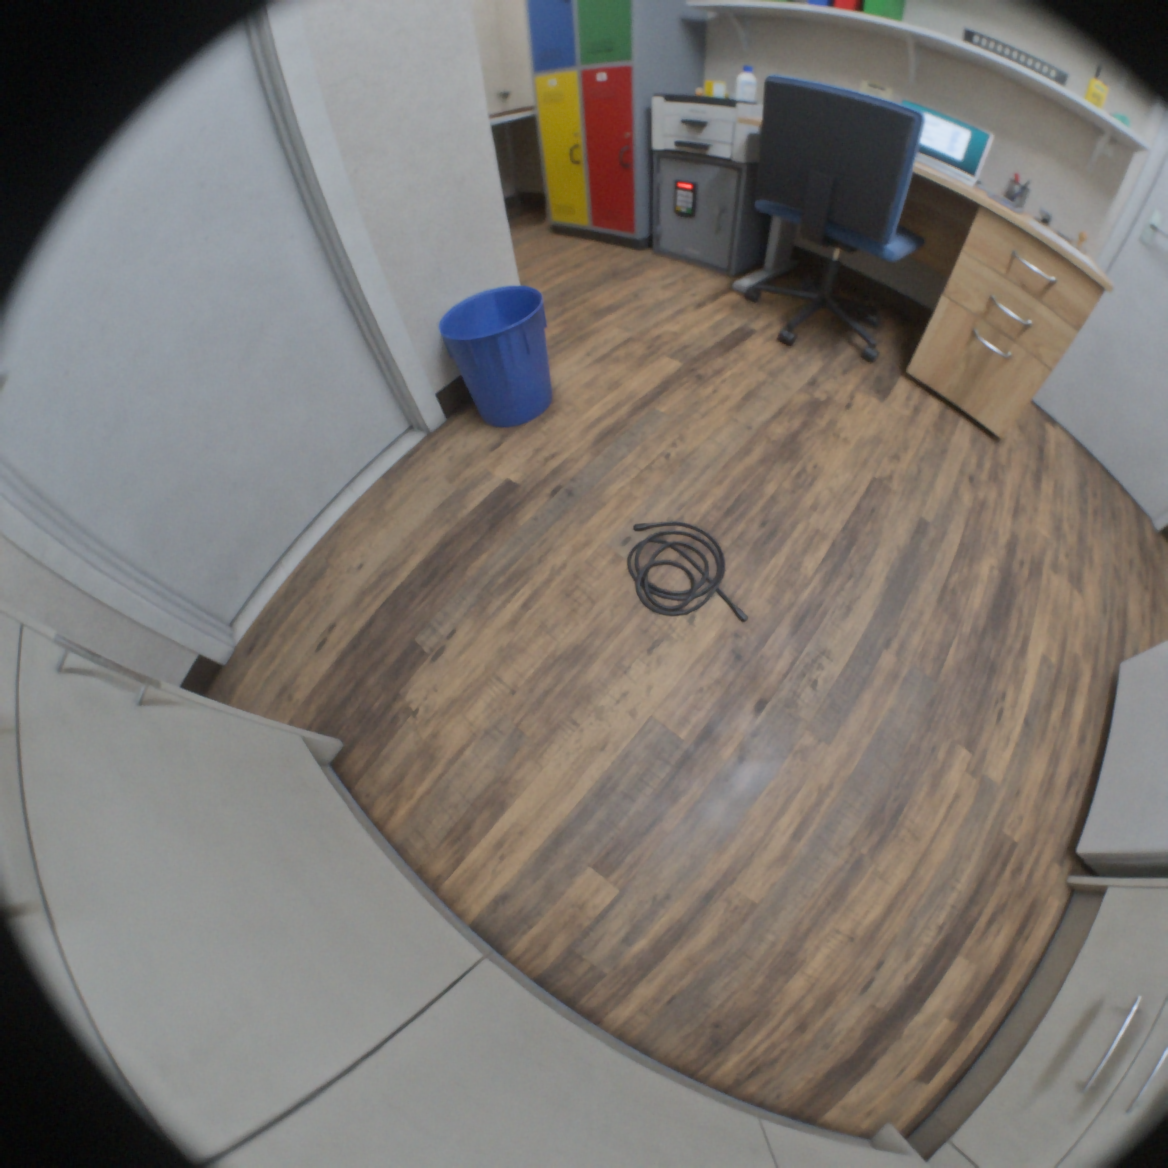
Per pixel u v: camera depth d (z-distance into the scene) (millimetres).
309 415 795
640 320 1300
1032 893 620
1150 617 890
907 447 1091
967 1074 431
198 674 746
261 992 164
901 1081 463
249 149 222
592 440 1069
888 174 585
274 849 342
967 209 784
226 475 668
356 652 850
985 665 843
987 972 557
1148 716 586
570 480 1018
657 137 1008
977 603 903
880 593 911
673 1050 548
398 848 695
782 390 1159
